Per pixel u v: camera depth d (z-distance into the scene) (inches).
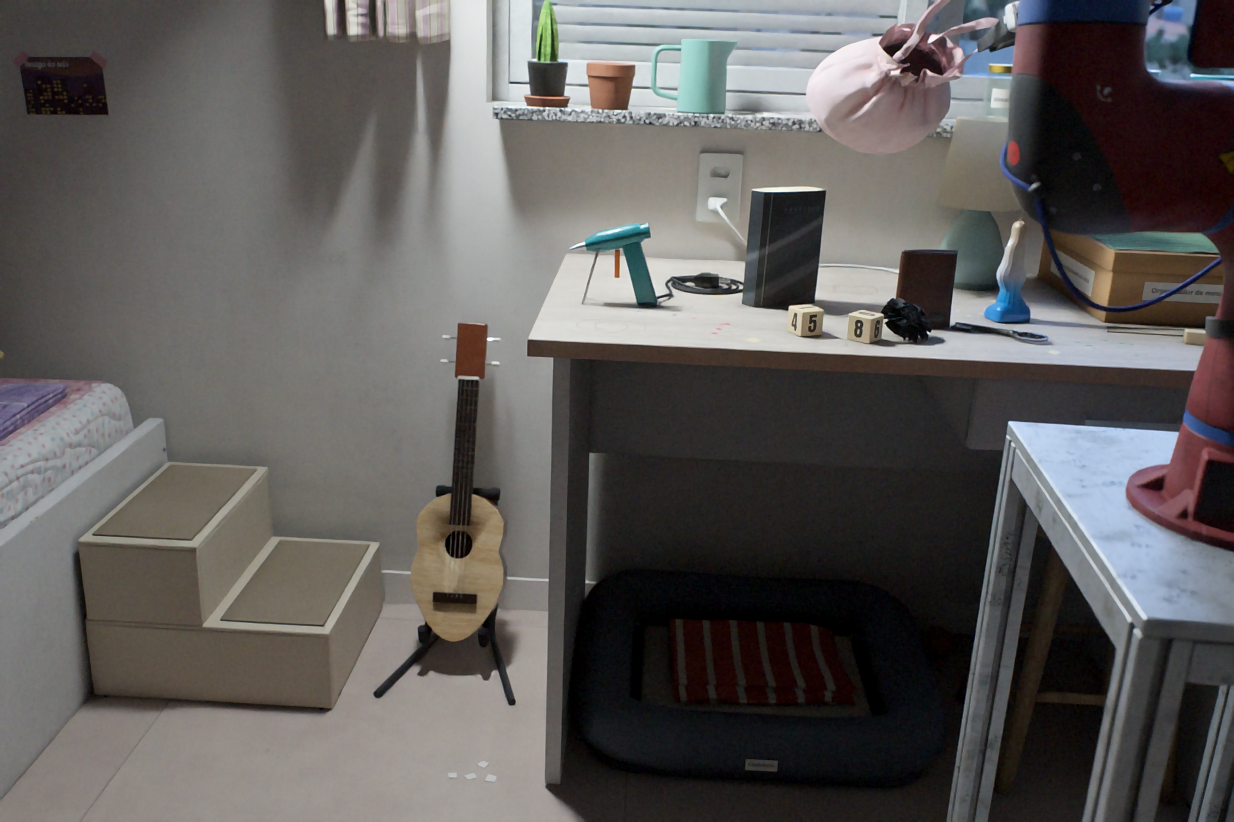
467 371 83.04
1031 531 51.23
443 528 82.08
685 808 69.27
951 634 90.56
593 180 80.91
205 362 86.59
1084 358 60.20
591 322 63.63
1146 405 61.26
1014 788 72.27
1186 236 72.34
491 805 68.88
